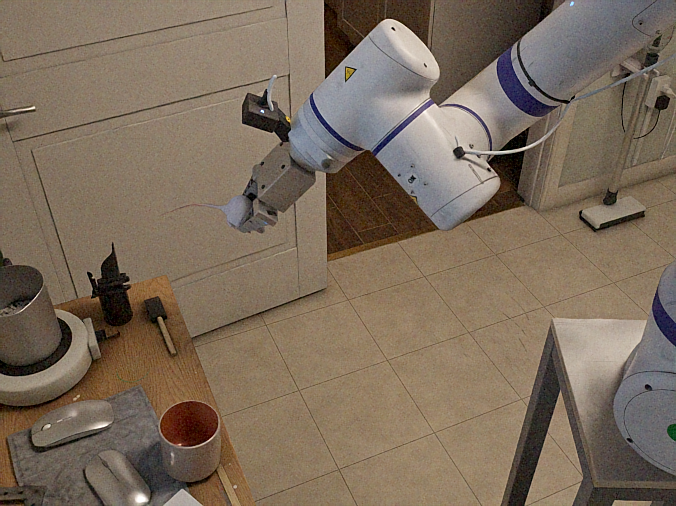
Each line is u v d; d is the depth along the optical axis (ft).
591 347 3.802
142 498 3.067
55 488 3.150
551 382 4.136
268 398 7.246
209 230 7.102
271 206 3.242
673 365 2.538
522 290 8.459
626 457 3.286
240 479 3.209
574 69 2.777
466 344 7.807
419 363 7.600
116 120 5.978
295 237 7.751
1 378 3.436
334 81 2.925
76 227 6.353
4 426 3.422
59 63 5.484
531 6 10.894
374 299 8.341
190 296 7.469
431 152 2.851
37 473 3.211
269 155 3.305
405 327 8.000
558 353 3.824
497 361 7.622
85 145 5.953
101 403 3.443
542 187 9.400
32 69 5.411
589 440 3.357
